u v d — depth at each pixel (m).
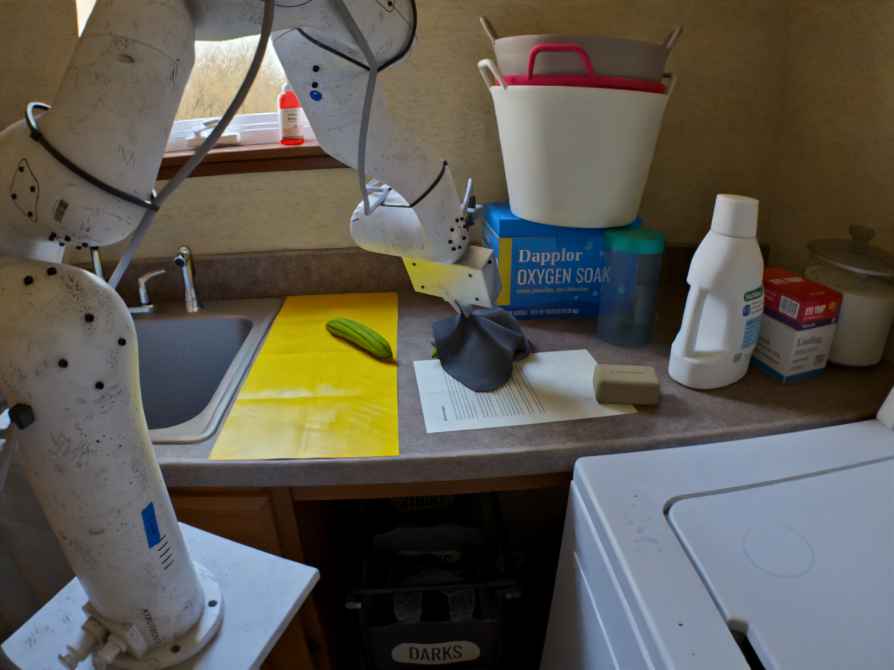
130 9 0.285
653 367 0.875
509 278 1.025
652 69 0.814
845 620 0.389
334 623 0.964
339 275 1.189
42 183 0.274
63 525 0.312
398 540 1.158
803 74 1.044
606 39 0.758
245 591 0.448
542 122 0.844
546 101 0.822
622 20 1.044
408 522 1.172
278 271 1.171
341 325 0.955
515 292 1.037
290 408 0.756
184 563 0.390
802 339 0.787
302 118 1.097
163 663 0.359
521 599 1.504
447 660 0.949
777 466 0.610
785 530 0.507
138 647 0.356
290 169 1.093
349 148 0.541
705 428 0.705
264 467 0.643
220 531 0.685
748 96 1.125
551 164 0.875
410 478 0.667
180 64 0.319
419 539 1.160
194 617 0.397
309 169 1.100
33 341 0.257
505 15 1.025
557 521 1.561
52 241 0.320
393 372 0.862
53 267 0.280
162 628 0.368
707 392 0.795
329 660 0.855
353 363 0.891
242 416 0.737
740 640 0.423
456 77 1.068
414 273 0.844
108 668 0.353
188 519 0.674
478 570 1.034
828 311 0.784
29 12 0.901
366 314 1.085
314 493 0.709
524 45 0.813
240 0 0.337
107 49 0.282
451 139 1.118
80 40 0.288
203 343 1.093
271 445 0.675
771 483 0.588
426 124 1.101
